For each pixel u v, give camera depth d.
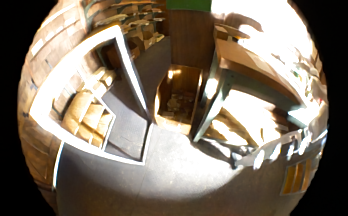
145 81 1.513
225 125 0.776
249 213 0.369
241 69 0.236
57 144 0.732
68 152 0.802
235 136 0.730
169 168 0.825
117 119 1.137
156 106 0.757
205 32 0.562
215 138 0.757
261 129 0.731
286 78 0.219
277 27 0.200
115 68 1.781
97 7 0.646
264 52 0.347
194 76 0.904
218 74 0.837
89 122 0.828
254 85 0.270
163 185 0.729
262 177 0.609
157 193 0.681
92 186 0.621
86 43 0.177
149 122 1.107
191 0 0.311
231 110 0.858
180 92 1.033
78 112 0.642
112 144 0.952
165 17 2.382
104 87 1.270
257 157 0.465
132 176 0.769
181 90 1.076
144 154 0.880
